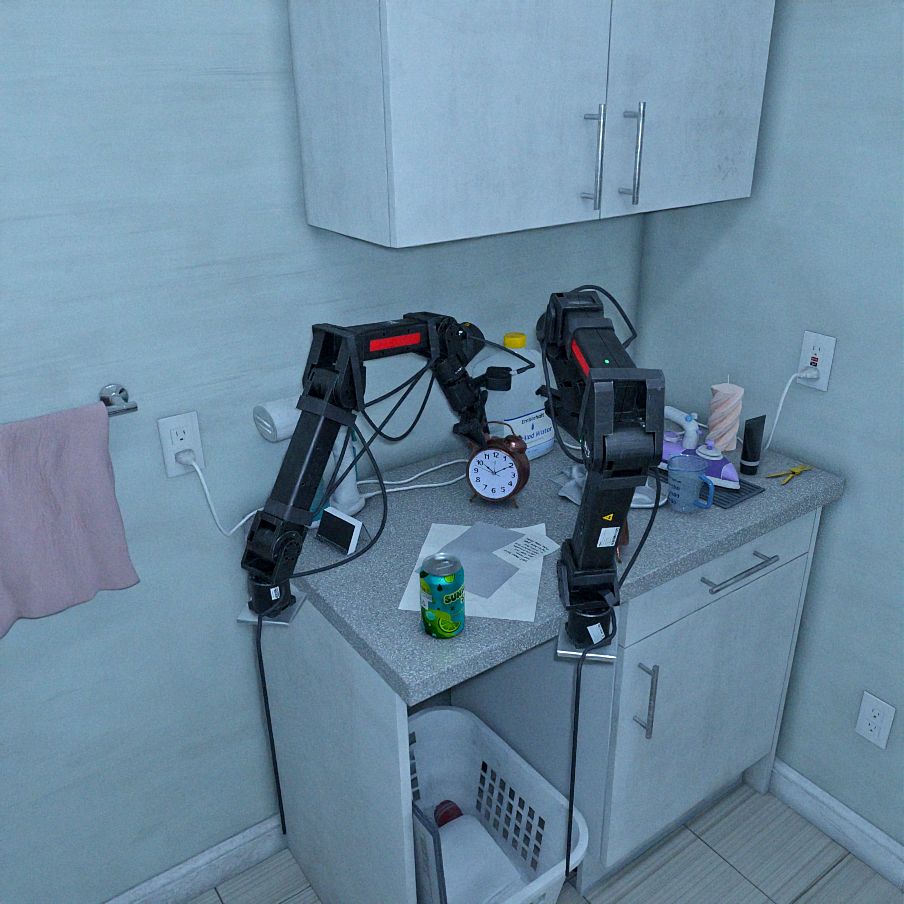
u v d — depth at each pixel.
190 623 1.635
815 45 1.547
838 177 1.574
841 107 1.536
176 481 1.518
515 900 1.562
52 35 1.181
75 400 1.367
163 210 1.348
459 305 1.757
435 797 2.081
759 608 1.753
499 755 1.925
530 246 1.816
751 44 1.563
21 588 1.331
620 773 1.646
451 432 1.862
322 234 1.523
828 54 1.532
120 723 1.619
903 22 1.414
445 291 1.725
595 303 1.132
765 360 1.810
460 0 1.191
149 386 1.431
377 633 1.258
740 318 1.835
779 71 1.618
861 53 1.483
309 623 1.433
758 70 1.598
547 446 1.825
